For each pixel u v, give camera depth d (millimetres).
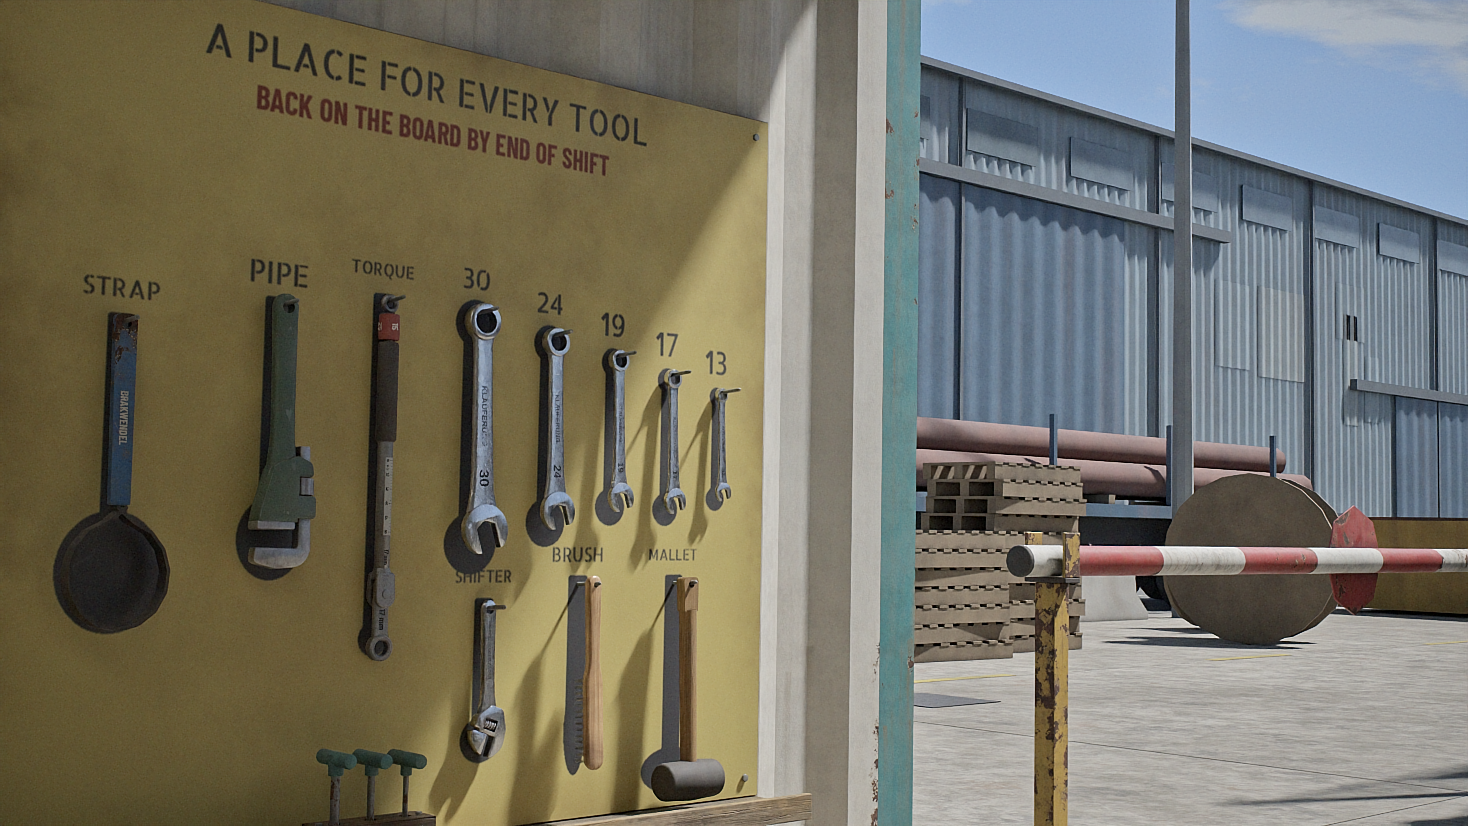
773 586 2757
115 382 1963
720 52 2708
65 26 1962
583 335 2455
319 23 2185
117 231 1994
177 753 2019
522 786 2352
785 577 2788
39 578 1917
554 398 2389
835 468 2850
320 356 2167
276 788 2103
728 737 2615
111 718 1967
